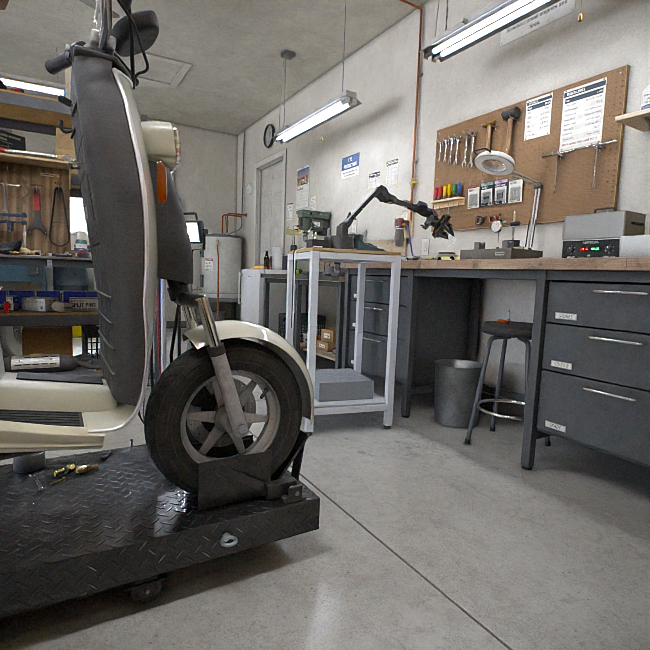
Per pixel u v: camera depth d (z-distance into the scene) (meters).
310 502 1.247
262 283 4.505
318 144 4.559
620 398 1.604
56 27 3.701
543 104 2.444
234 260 6.114
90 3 2.790
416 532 1.445
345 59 4.107
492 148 2.739
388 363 2.390
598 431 1.710
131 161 0.867
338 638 1.008
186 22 3.577
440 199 3.070
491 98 2.762
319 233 4.383
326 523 1.481
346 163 4.135
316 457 2.018
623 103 2.099
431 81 3.192
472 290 2.843
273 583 1.182
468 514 1.568
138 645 0.967
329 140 4.378
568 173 2.338
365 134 3.877
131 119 0.869
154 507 1.176
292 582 1.188
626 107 2.111
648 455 1.564
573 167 2.314
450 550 1.354
